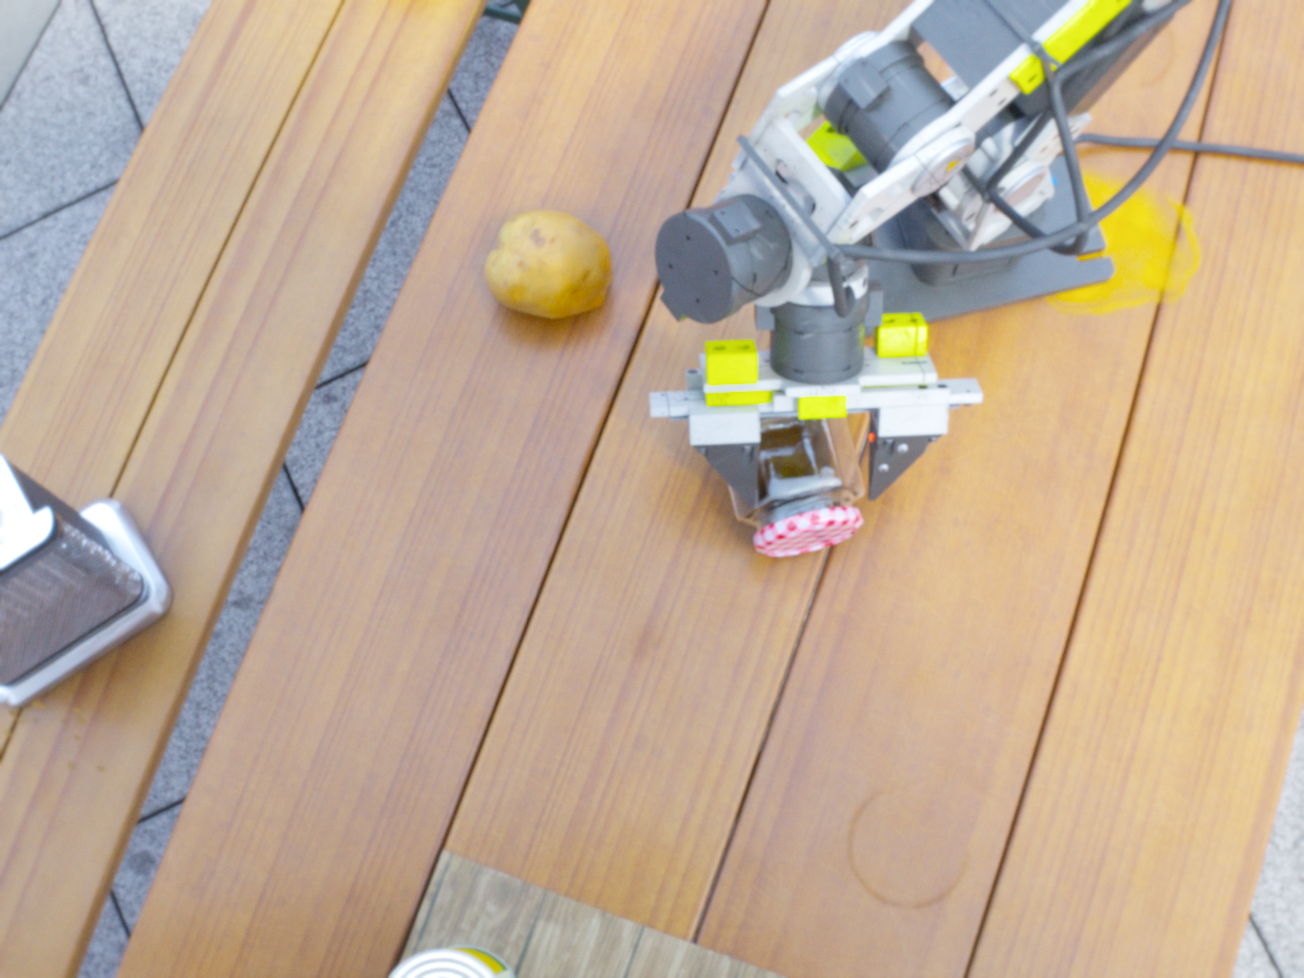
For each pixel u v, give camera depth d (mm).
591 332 1057
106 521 1299
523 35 1124
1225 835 958
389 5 1472
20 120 1977
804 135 1099
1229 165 1093
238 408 1356
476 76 1986
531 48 1121
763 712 984
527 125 1103
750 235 780
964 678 989
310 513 1023
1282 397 1042
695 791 970
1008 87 763
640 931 945
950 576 1008
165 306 1384
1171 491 1023
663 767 975
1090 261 1059
